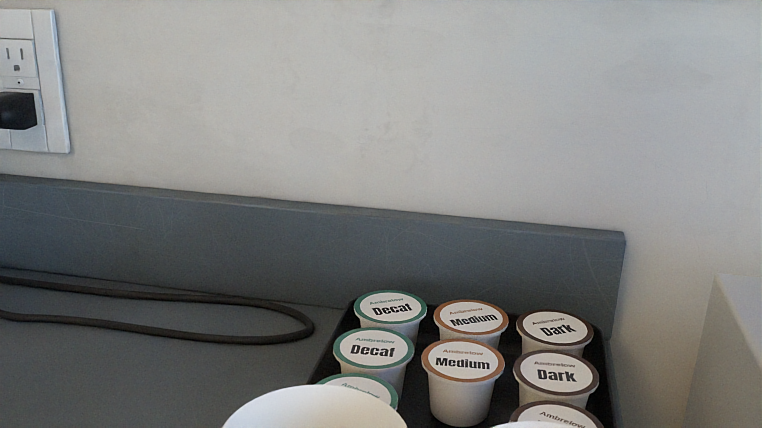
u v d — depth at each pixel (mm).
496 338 477
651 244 529
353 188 561
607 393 429
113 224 591
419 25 509
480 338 469
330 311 573
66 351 508
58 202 594
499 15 496
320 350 519
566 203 531
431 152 538
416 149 540
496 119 521
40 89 579
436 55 514
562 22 489
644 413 576
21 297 580
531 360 437
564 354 444
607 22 483
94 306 570
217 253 580
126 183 599
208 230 575
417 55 516
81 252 607
